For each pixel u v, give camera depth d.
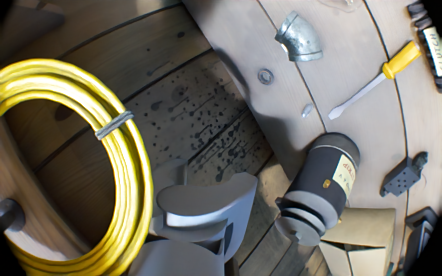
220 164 0.444
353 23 0.227
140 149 0.100
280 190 0.543
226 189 0.173
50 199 0.236
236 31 0.375
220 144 0.450
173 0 0.425
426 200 0.249
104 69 0.329
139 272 0.093
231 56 0.422
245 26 0.356
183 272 0.094
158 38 0.396
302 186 0.286
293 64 0.340
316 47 0.260
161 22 0.404
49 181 0.251
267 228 0.500
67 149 0.278
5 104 0.066
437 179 0.217
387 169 0.304
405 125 0.242
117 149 0.097
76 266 0.075
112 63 0.338
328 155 0.312
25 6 0.159
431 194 0.236
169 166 0.204
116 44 0.344
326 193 0.263
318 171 0.294
